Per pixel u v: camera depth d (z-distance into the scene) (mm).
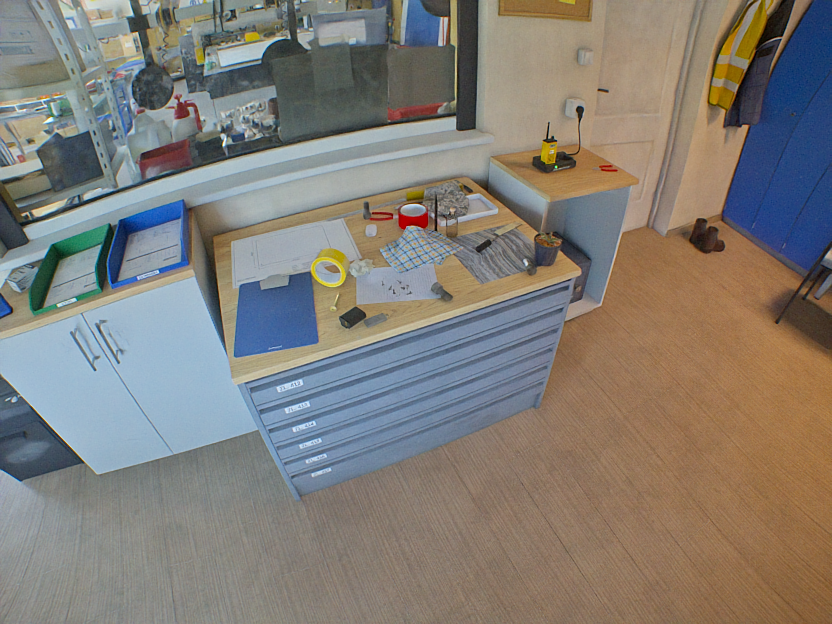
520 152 1911
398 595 1260
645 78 2135
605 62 1977
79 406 1273
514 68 1650
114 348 1218
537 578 1274
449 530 1439
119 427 1403
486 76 1631
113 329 1181
